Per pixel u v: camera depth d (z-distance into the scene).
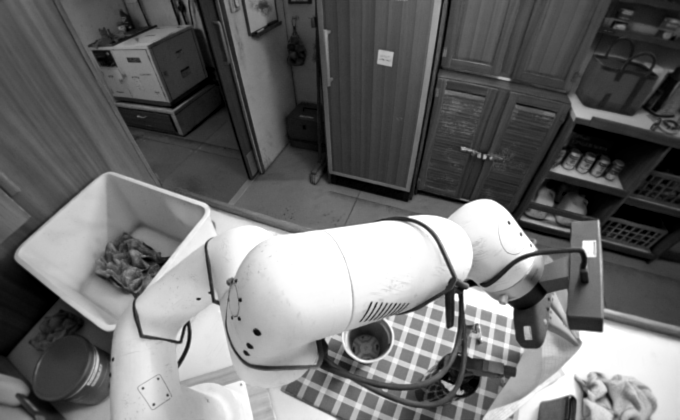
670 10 1.106
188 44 2.521
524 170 1.587
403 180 1.874
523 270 0.270
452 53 1.401
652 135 1.072
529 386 0.377
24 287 0.569
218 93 3.060
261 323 0.168
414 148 1.669
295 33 1.990
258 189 2.199
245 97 1.844
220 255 0.283
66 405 0.475
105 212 0.701
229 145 2.621
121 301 0.639
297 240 0.194
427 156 1.799
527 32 1.180
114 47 2.267
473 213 0.282
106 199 0.698
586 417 0.423
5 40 0.439
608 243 1.582
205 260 0.295
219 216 0.827
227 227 0.798
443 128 1.623
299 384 0.517
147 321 0.316
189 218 0.646
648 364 0.473
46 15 0.489
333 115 1.721
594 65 1.184
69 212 0.610
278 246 0.185
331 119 1.747
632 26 1.229
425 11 1.135
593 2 0.988
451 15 1.267
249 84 1.849
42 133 0.549
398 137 1.660
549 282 0.273
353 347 0.564
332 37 1.376
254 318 0.169
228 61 1.596
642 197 1.347
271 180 2.261
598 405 0.410
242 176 2.311
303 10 1.905
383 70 1.407
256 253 0.184
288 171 2.325
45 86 0.529
